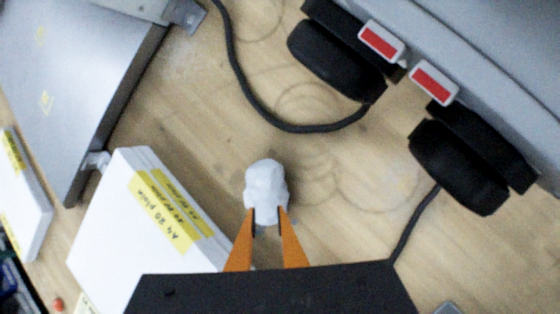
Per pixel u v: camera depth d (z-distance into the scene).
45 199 0.513
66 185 0.431
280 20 0.329
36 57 0.459
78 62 0.410
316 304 0.145
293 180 0.330
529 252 0.244
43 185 0.521
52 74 0.438
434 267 0.278
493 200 0.109
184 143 0.383
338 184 0.312
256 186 0.309
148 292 0.155
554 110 0.070
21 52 0.482
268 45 0.335
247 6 0.343
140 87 0.409
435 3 0.081
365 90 0.134
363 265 0.170
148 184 0.350
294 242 0.226
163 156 0.397
